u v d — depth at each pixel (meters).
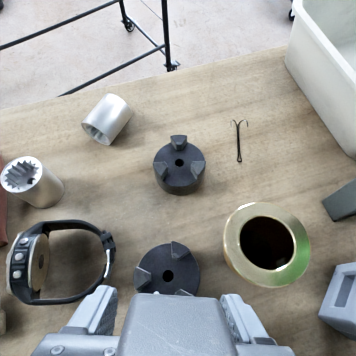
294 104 0.314
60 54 1.634
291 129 0.299
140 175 0.277
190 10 1.800
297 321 0.218
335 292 0.213
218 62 0.345
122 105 0.278
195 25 1.735
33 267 0.200
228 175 0.275
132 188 0.271
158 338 0.068
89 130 0.285
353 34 0.347
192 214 0.258
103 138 0.292
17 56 1.629
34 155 0.289
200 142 0.294
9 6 1.818
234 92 0.324
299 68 0.307
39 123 0.307
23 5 1.827
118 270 0.237
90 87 1.518
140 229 0.252
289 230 0.198
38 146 0.294
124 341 0.066
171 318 0.077
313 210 0.258
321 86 0.280
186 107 0.315
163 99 0.321
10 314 0.223
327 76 0.266
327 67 0.262
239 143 0.291
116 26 1.740
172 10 1.803
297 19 0.282
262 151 0.287
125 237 0.249
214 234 0.249
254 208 0.205
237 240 0.195
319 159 0.282
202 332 0.072
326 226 0.251
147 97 0.322
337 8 0.307
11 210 0.262
